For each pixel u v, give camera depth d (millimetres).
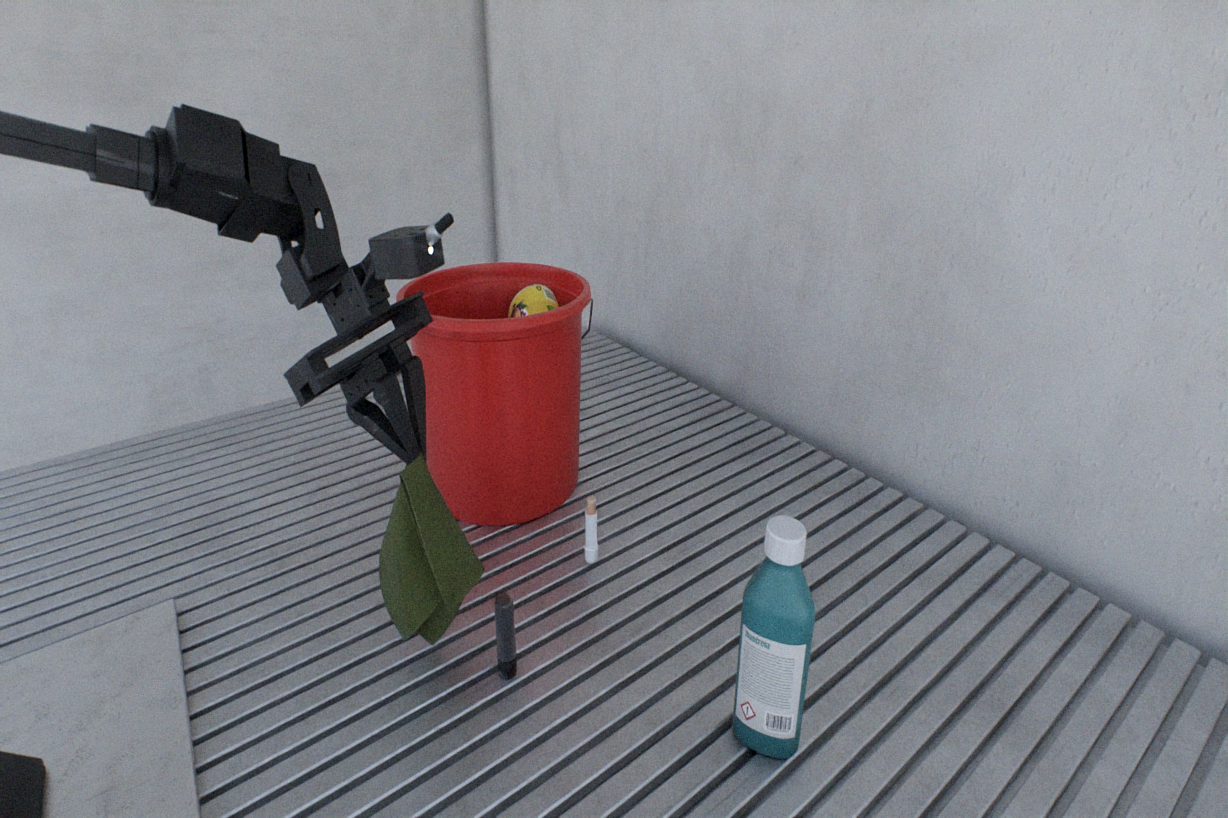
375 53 1603
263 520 860
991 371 819
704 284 1223
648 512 870
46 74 1262
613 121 1362
